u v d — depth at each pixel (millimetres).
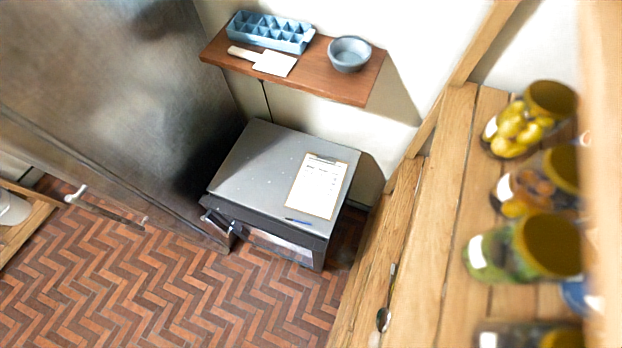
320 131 1306
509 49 663
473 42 629
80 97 621
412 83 860
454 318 489
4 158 1920
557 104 493
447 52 730
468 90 741
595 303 144
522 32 621
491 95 731
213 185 1133
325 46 803
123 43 672
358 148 1306
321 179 1129
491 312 493
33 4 493
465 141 664
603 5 237
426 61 776
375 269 922
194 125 1036
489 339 419
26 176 2081
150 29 728
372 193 1686
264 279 1785
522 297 502
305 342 1616
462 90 741
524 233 386
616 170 163
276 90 1162
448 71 776
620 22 226
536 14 582
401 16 695
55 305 1739
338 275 1787
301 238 1026
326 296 1730
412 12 676
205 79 1006
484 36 608
